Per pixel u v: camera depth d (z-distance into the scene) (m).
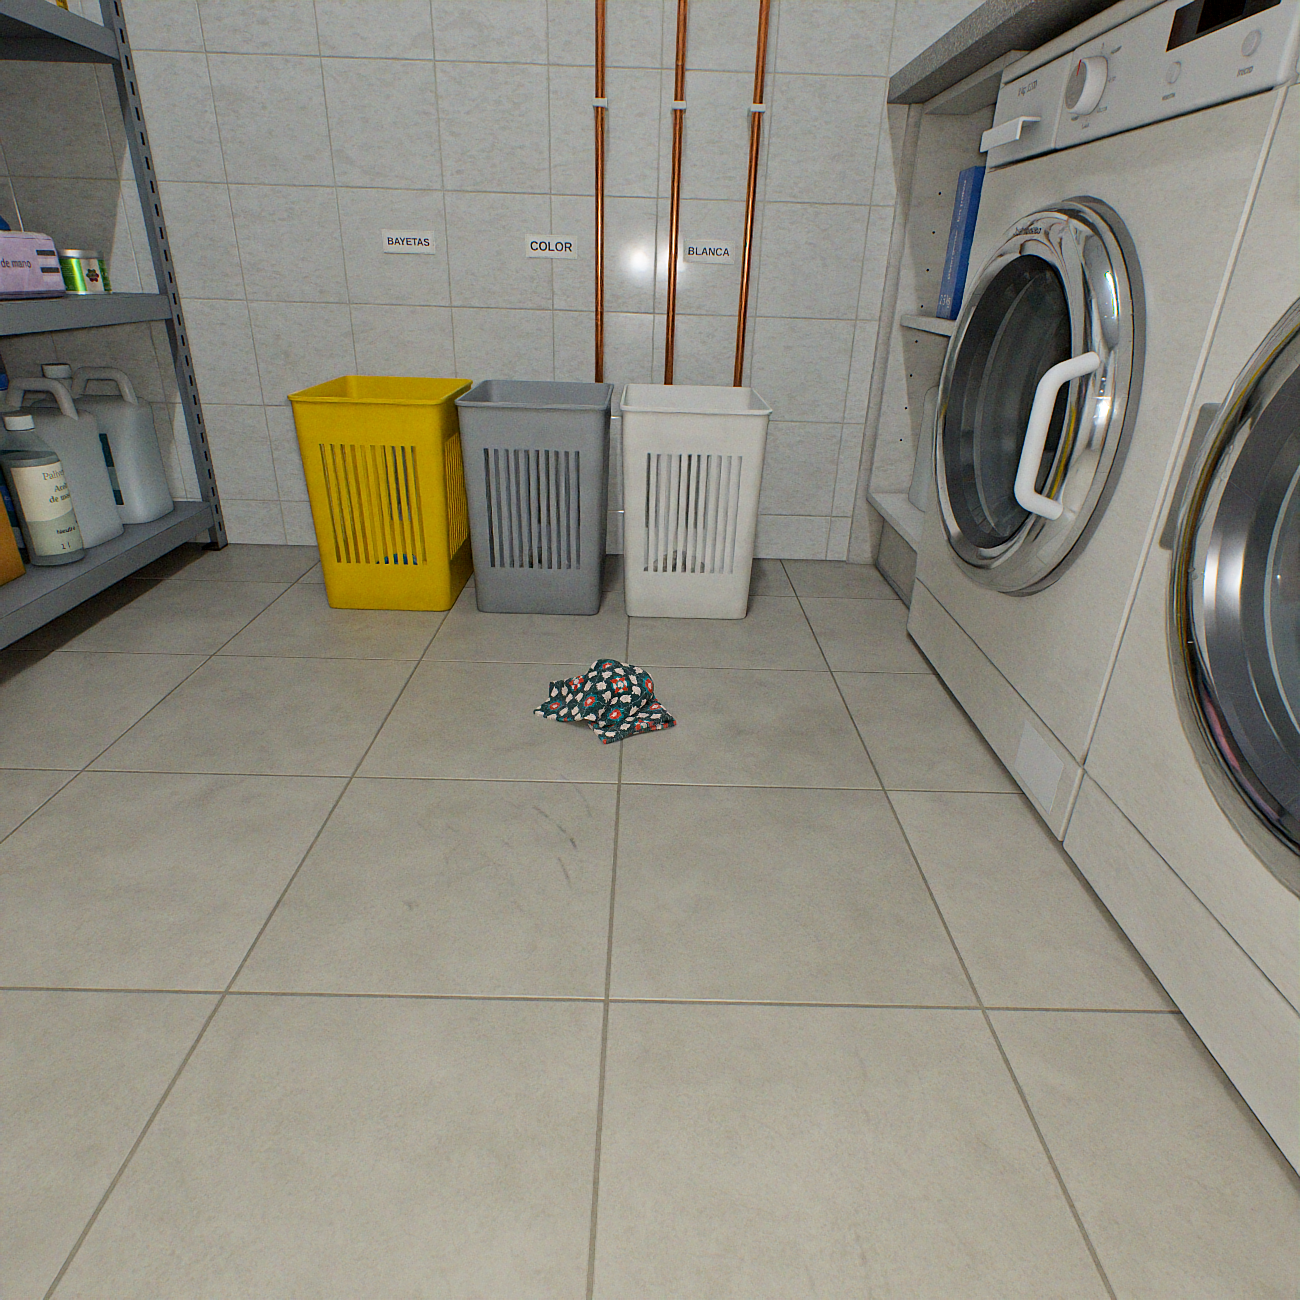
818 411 1.705
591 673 1.162
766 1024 0.698
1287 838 0.533
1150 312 0.768
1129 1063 0.674
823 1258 0.533
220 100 1.472
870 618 1.536
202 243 1.570
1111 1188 0.580
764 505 1.789
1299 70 0.595
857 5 1.415
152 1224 0.540
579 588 1.481
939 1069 0.664
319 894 0.825
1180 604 0.643
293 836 0.906
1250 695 0.596
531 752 1.078
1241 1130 0.623
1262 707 0.587
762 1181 0.577
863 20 1.424
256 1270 0.517
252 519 1.801
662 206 1.544
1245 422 0.584
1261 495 0.594
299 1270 0.518
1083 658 0.868
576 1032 0.685
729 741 1.118
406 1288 0.511
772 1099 0.635
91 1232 0.534
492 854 0.889
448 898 0.825
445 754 1.067
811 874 0.875
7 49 1.425
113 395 1.598
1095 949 0.788
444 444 1.397
